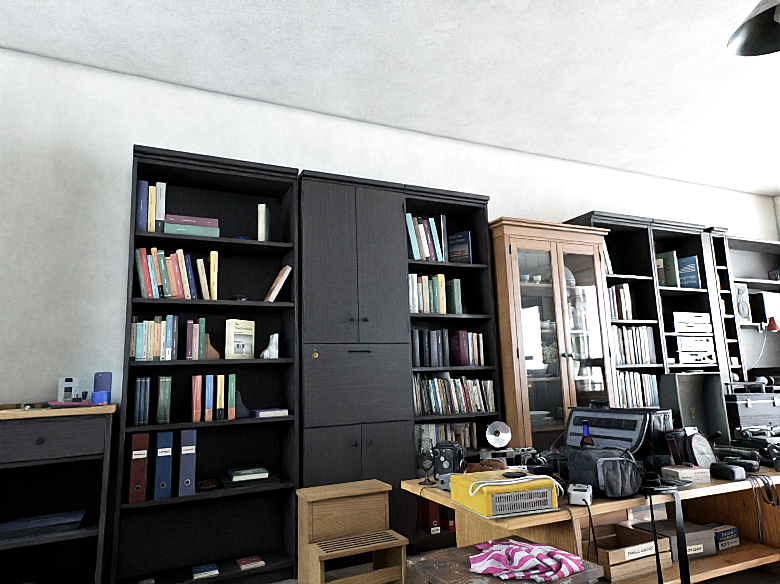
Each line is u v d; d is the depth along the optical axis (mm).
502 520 1662
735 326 4287
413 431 2915
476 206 3360
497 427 2388
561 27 2591
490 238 3409
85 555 2418
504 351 3241
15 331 2464
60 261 2584
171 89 2947
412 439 2879
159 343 2456
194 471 2426
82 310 2590
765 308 4562
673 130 3755
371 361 2851
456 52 2751
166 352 2458
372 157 3432
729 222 4970
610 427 2428
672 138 3884
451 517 2936
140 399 2403
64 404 2135
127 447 2552
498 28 2577
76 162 2685
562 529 1787
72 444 2117
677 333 3984
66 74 2734
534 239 3390
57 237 2596
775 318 4350
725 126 3733
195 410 2475
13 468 2358
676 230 4165
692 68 2998
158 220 2545
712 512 2705
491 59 2823
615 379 3492
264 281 2965
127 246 2720
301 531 2432
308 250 2798
